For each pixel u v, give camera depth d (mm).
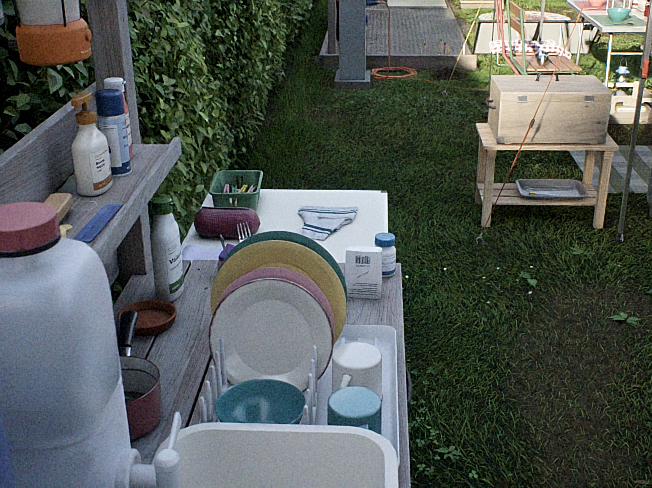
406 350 3117
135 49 2668
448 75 6912
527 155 5129
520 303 3434
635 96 6027
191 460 1094
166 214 1628
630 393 2852
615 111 5709
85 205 1381
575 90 3881
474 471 2451
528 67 5259
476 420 2725
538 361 3039
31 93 2134
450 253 3874
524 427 2689
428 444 2617
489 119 4213
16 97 1948
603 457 2542
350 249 1659
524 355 3077
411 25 9110
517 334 3212
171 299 1682
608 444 2607
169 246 1638
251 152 5243
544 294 3502
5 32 1981
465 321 3269
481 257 3832
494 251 3889
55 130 1435
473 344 3150
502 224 4137
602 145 3944
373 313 1636
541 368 2992
